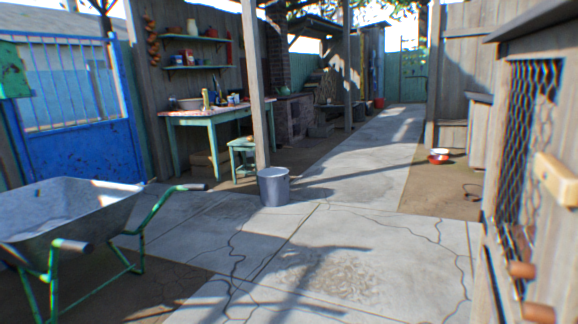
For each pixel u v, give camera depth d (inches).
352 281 64.84
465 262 68.57
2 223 67.73
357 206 99.79
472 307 39.44
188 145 150.14
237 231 88.78
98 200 72.29
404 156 150.95
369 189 113.04
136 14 120.79
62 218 74.99
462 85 149.42
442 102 154.99
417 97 371.28
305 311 57.54
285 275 68.16
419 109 303.89
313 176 130.90
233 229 90.09
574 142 12.71
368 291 61.62
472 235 78.98
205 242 83.97
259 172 104.93
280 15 200.86
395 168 134.21
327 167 141.76
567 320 12.77
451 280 63.21
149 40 124.26
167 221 98.01
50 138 100.56
